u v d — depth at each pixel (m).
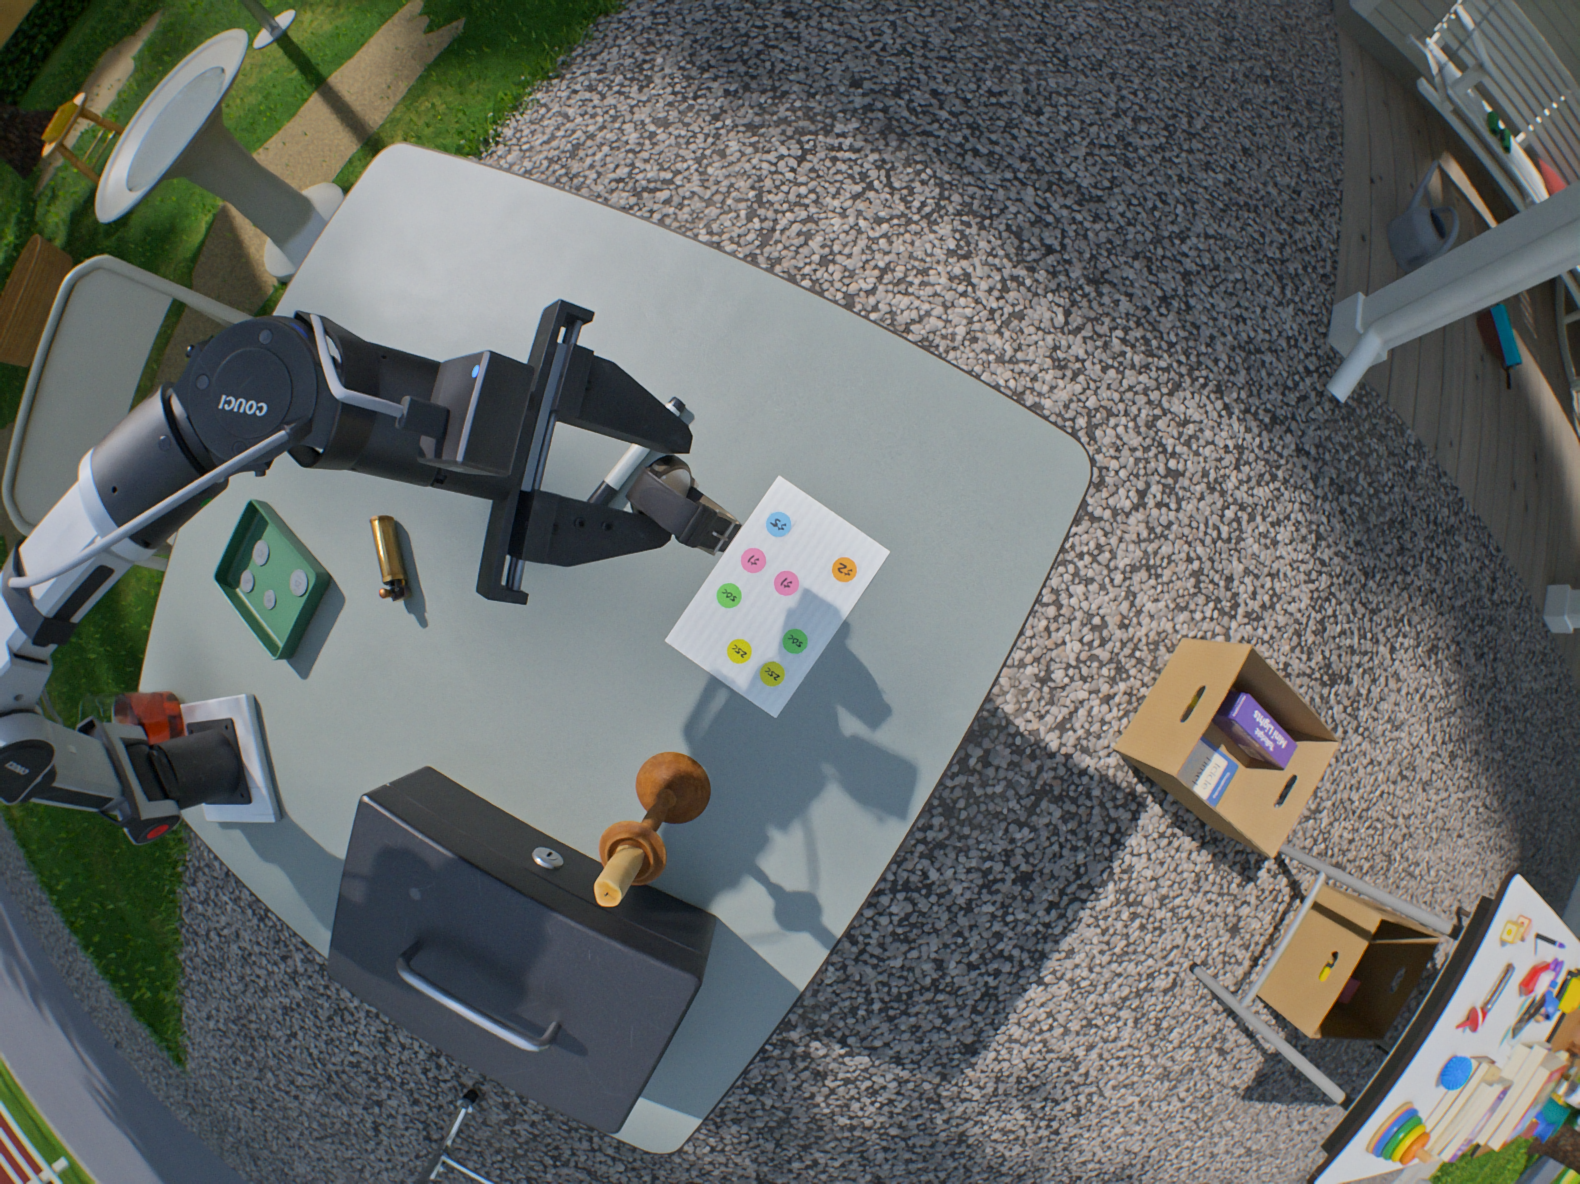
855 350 0.485
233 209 1.223
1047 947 1.162
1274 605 1.189
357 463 0.226
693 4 1.242
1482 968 0.429
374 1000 0.365
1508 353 1.109
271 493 0.480
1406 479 1.203
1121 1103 1.142
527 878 0.392
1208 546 1.193
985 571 0.479
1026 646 1.185
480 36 1.241
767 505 0.479
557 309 0.278
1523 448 1.213
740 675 0.475
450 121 1.228
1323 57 1.265
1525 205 0.874
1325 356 1.213
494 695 0.474
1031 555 0.479
